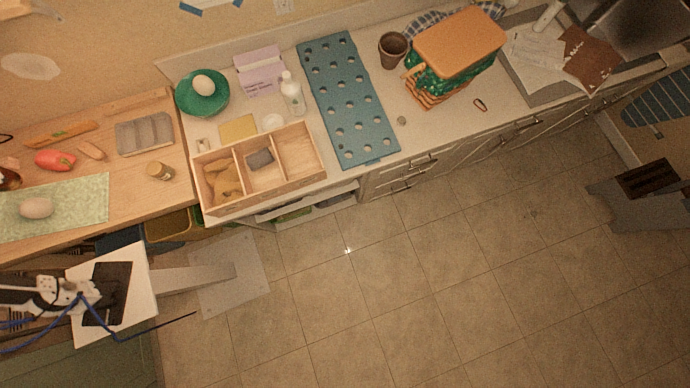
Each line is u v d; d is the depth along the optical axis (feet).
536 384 4.857
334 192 4.149
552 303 5.225
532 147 6.110
